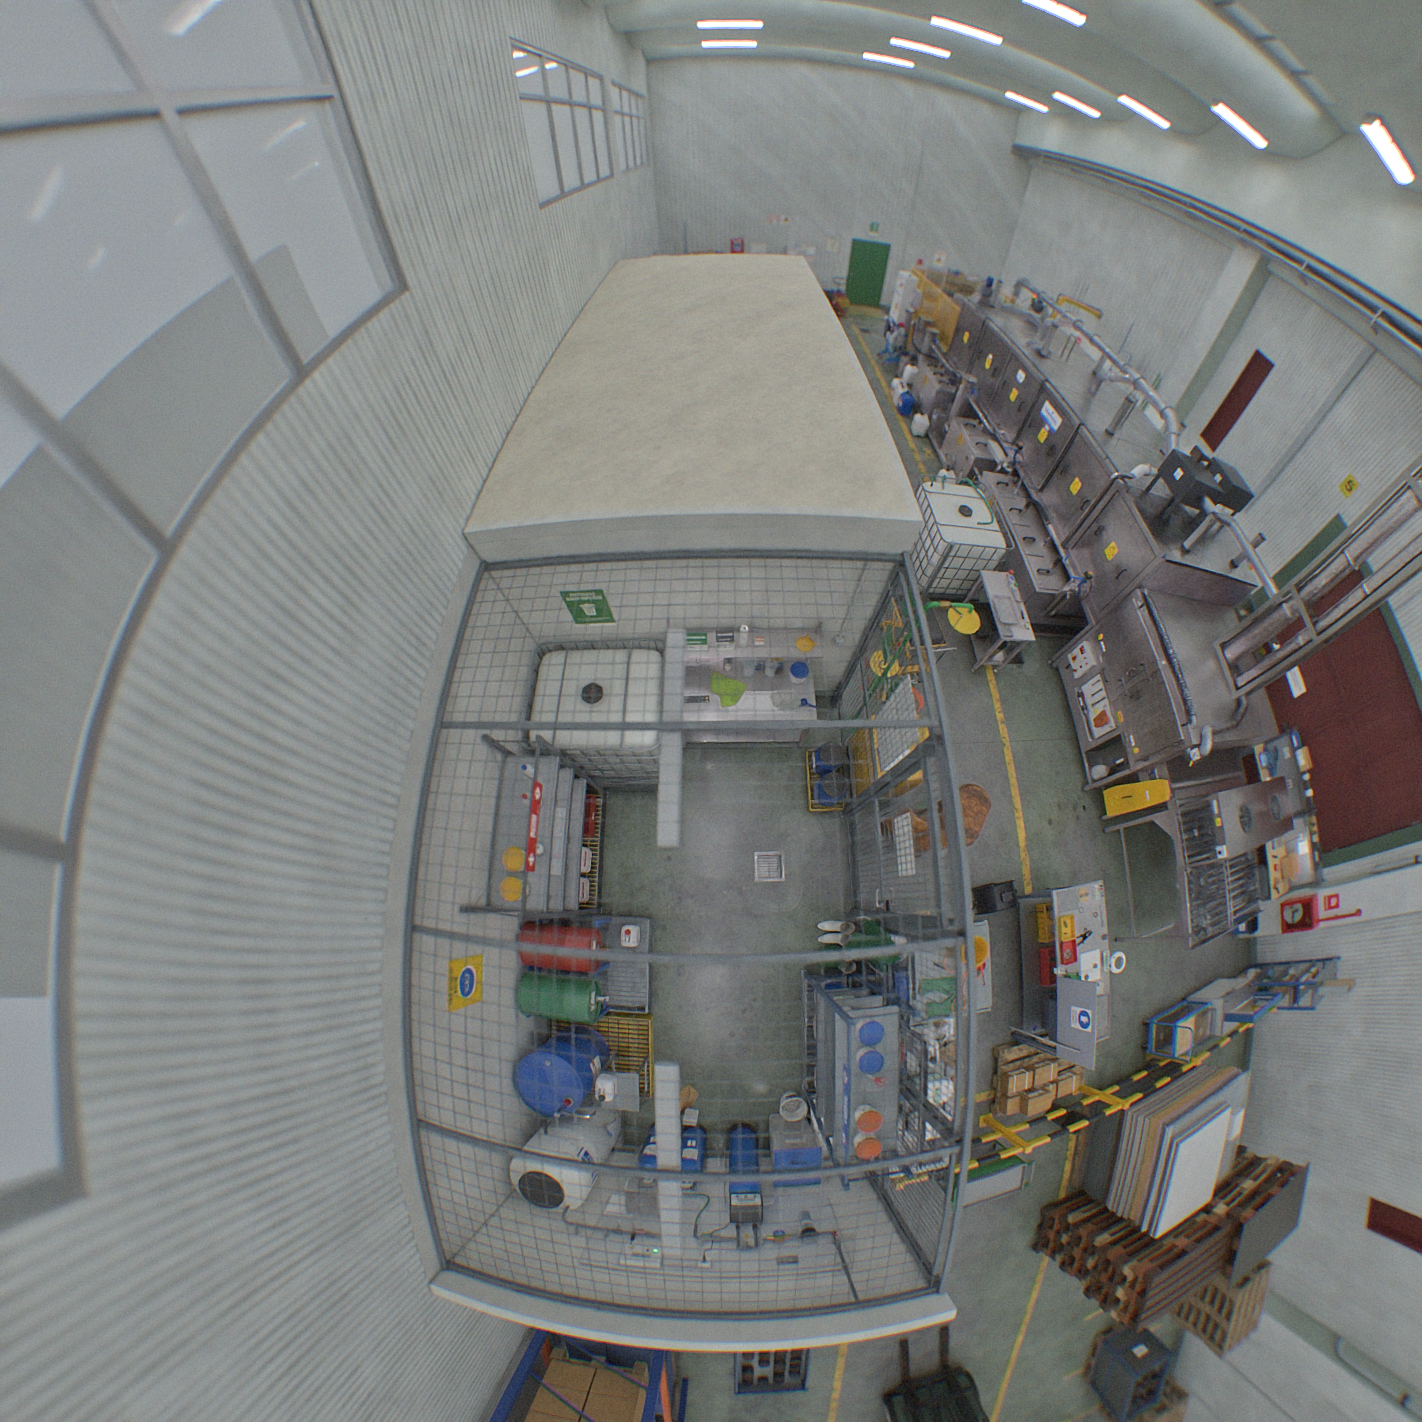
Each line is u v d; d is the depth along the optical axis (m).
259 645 1.174
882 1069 2.423
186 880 0.750
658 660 3.872
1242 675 3.003
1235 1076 1.805
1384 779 1.658
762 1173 1.521
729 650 3.736
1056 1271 1.838
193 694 0.867
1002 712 5.031
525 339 3.038
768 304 4.124
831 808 4.610
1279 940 2.907
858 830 4.525
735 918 4.193
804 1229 1.829
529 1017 3.235
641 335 3.759
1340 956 1.728
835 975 3.844
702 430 2.989
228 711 1.027
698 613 3.623
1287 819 2.536
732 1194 2.168
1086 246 4.850
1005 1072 3.283
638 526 2.714
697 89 4.217
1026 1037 3.321
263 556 1.147
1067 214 4.774
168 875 0.677
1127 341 5.127
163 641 0.730
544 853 3.039
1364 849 1.798
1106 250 4.399
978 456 5.729
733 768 4.801
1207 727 2.909
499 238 2.164
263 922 1.059
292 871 1.270
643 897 4.272
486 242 2.032
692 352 3.548
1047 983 3.443
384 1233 0.842
